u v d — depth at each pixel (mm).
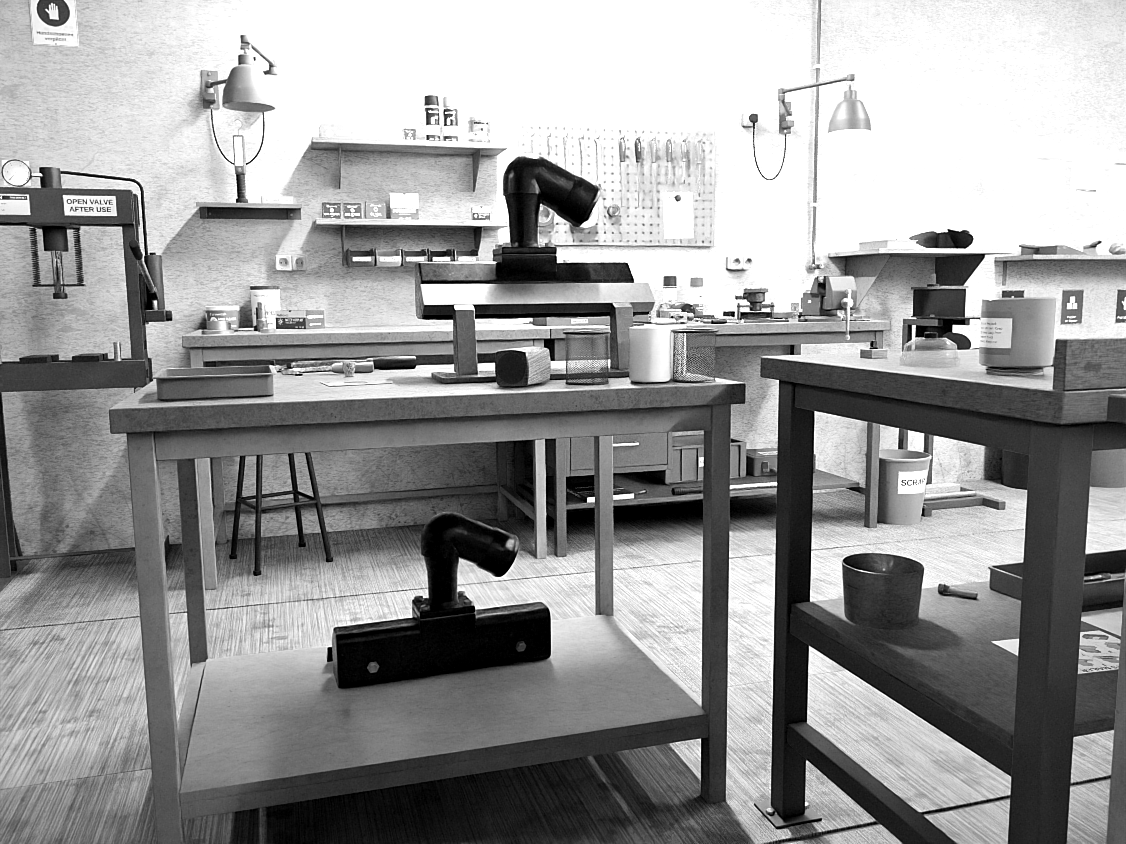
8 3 3550
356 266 3914
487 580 3404
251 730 1817
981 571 3444
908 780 1972
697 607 3082
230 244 3880
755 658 2644
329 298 4020
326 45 3890
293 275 3966
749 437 4683
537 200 2047
